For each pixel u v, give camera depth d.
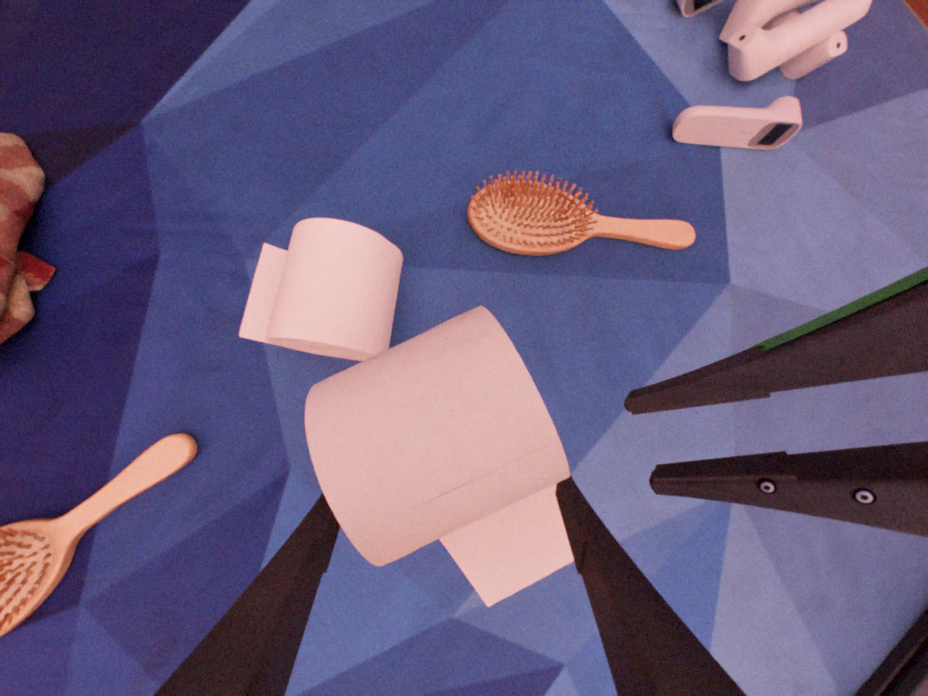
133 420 0.330
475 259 0.384
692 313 0.404
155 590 0.315
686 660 0.080
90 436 0.324
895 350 0.072
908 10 0.494
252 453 0.337
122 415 0.329
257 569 0.326
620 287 0.398
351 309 0.276
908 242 0.448
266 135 0.375
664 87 0.436
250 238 0.361
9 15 0.361
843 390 0.413
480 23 0.419
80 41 0.366
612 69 0.431
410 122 0.394
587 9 0.437
